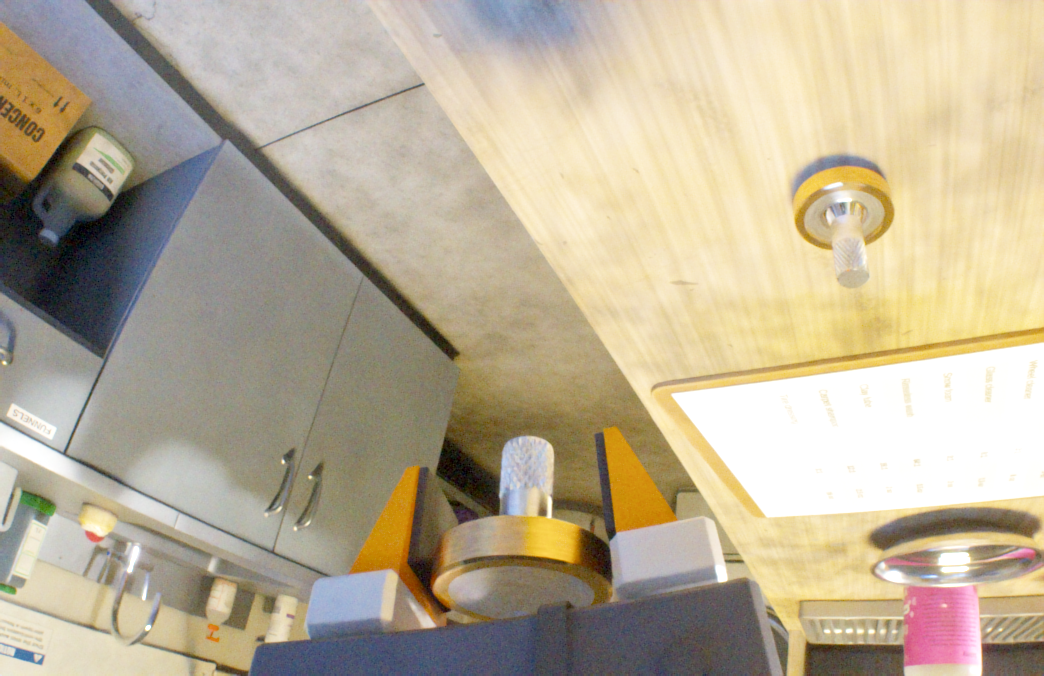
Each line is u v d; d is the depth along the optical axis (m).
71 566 1.527
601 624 0.085
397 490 0.133
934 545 0.437
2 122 1.109
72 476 1.003
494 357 2.238
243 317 1.390
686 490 2.998
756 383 0.325
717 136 0.204
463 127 0.220
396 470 1.811
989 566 0.500
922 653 0.535
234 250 1.378
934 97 0.170
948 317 0.256
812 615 0.750
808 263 0.247
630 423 2.504
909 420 0.330
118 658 1.599
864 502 0.442
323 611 0.108
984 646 0.941
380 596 0.107
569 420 2.573
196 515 1.234
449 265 1.825
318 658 0.092
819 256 0.242
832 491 0.433
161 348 1.200
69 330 1.049
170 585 1.791
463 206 1.600
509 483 0.132
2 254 1.445
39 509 1.299
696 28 0.171
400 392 1.860
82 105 1.266
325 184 1.607
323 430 1.579
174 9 1.179
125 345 1.130
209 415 1.289
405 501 0.130
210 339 1.307
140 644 1.669
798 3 0.157
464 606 0.125
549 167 0.230
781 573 0.665
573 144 0.219
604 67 0.189
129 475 1.113
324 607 0.108
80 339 1.067
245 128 1.467
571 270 0.280
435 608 0.127
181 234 1.257
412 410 1.901
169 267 1.228
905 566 0.533
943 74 0.163
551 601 0.116
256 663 0.094
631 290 0.285
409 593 0.115
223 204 1.357
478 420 2.727
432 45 0.192
